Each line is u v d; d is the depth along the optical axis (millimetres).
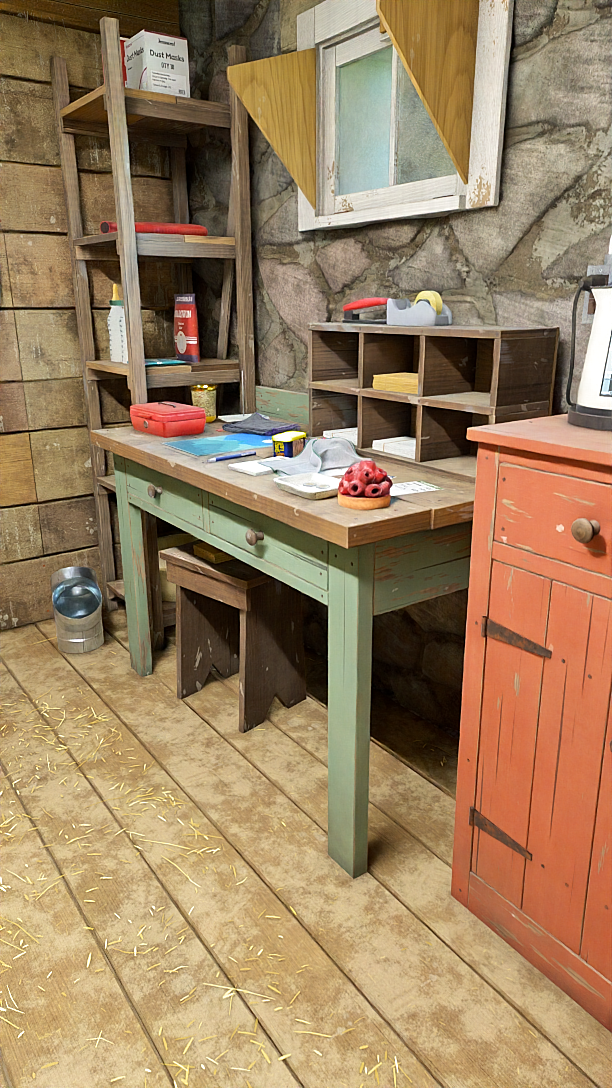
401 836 1657
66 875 1556
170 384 2367
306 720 2111
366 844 1531
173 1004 1274
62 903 1486
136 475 2091
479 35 1558
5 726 2095
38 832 1697
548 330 1481
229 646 2324
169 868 1570
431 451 1661
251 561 1643
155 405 2153
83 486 2725
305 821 1706
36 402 2562
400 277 1896
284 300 2311
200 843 1640
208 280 2676
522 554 1189
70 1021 1250
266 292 2428
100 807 1759
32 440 2583
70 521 2729
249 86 1886
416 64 1494
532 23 1485
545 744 1223
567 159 1474
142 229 2320
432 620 2023
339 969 1340
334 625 1424
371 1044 1206
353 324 1774
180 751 1972
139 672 2361
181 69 2185
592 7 1403
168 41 2147
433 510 1357
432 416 1636
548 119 1501
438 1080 1159
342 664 1426
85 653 2521
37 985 1314
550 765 1223
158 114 2151
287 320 2329
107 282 2598
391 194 1869
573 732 1172
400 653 2165
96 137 2470
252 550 1631
